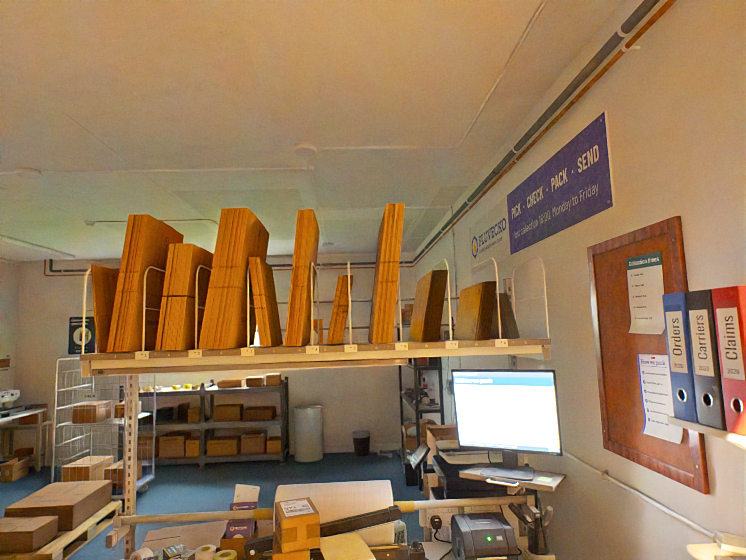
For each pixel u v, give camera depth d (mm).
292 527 1648
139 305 1853
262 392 7441
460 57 2251
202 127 2914
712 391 1086
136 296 1820
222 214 1799
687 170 1553
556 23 2021
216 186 4069
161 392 6839
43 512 4303
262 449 6926
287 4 1851
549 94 2574
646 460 1778
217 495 5574
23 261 7433
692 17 1513
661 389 1689
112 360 1827
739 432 1014
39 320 7394
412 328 2133
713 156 1442
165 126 2883
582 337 2282
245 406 7405
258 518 2043
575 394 2368
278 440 6933
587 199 2176
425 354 1890
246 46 2111
